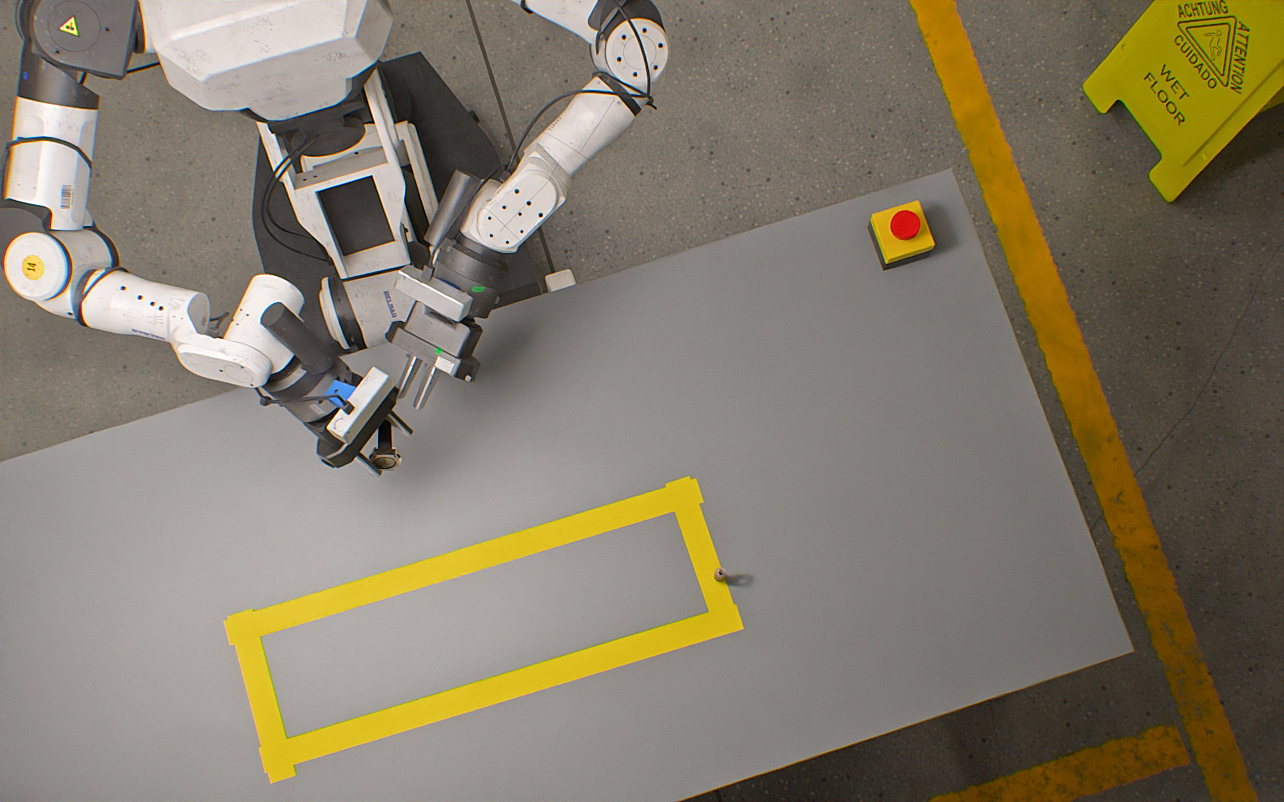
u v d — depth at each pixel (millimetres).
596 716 2229
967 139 3192
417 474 2300
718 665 2242
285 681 2242
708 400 2318
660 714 2229
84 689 2242
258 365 1914
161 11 1914
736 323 2341
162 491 2298
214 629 2257
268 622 2258
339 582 2269
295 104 2114
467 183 2039
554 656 2246
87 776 2218
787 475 2295
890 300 2346
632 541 2278
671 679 2238
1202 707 2964
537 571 2270
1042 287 3129
